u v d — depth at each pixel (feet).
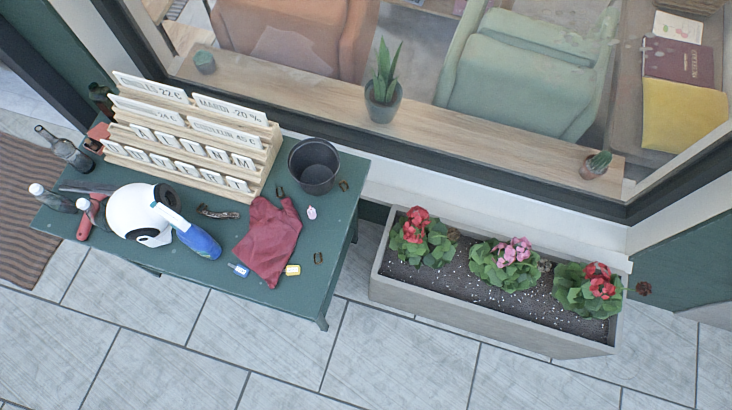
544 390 6.181
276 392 6.124
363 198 5.829
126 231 3.834
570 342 5.048
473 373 6.254
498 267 4.524
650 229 5.159
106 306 6.504
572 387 6.201
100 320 6.438
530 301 5.282
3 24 4.705
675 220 4.732
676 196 4.717
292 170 4.256
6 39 4.782
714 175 4.228
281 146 4.684
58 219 4.356
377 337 6.407
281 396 6.107
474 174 5.655
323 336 6.401
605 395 6.170
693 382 6.249
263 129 4.300
